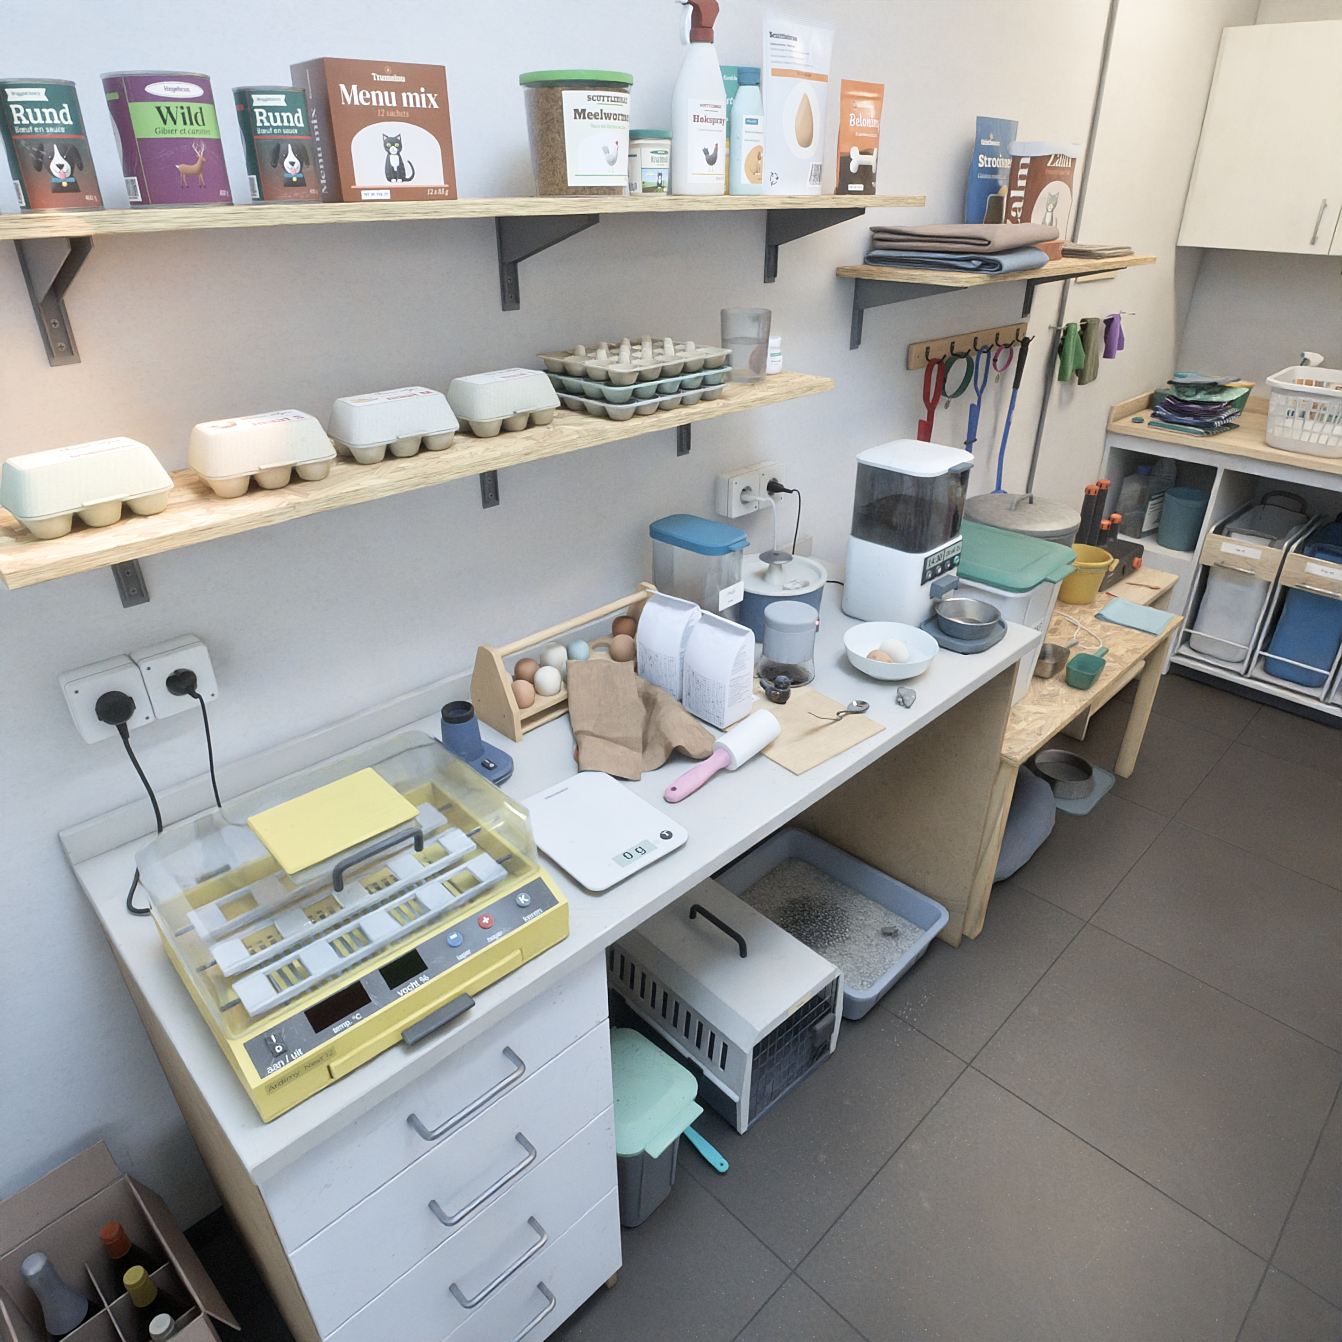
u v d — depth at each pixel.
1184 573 3.276
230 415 1.146
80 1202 1.313
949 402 2.354
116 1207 1.359
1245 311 3.361
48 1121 1.291
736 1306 1.502
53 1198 1.282
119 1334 1.257
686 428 1.736
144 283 1.027
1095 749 3.003
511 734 1.444
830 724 1.483
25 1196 1.251
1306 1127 1.777
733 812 1.285
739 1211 1.648
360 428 1.103
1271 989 2.094
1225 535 3.190
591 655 1.611
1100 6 2.281
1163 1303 1.494
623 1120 1.467
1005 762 1.989
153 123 0.826
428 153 1.022
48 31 0.886
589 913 1.107
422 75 0.986
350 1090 0.887
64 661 1.105
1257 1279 1.523
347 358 1.229
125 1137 1.393
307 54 1.062
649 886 1.150
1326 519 3.325
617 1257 1.460
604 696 1.500
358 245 1.186
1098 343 2.978
